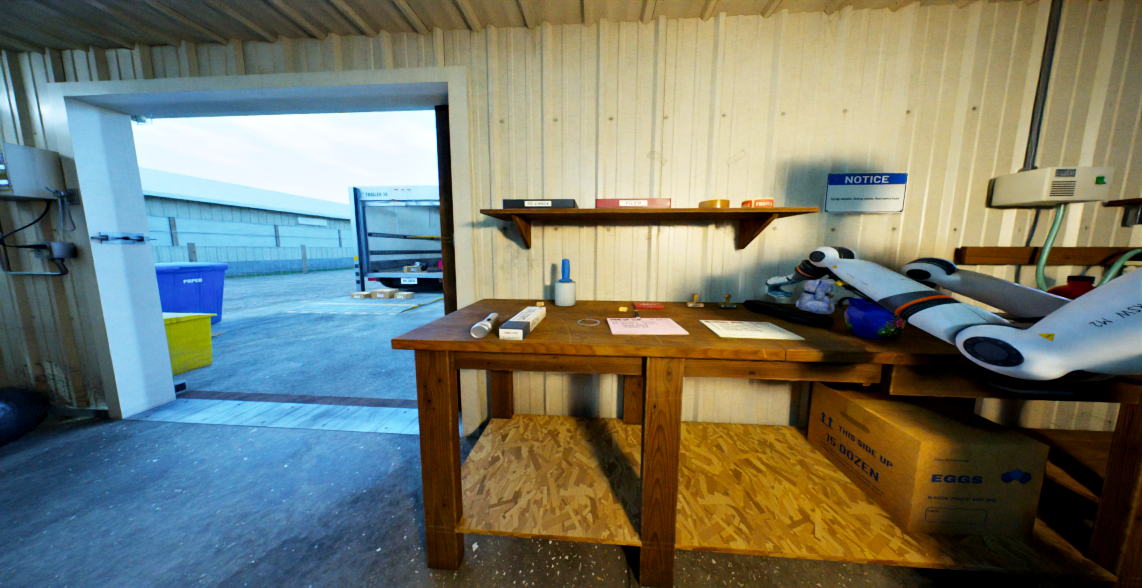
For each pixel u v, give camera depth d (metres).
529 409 1.154
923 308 0.401
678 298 1.063
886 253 0.977
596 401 1.110
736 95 0.970
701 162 1.004
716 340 0.597
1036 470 0.627
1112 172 0.802
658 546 0.632
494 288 1.088
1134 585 0.568
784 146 0.980
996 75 0.914
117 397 1.258
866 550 0.617
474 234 1.089
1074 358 0.273
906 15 0.906
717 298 1.053
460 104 1.017
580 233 1.058
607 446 0.939
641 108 0.997
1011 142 0.931
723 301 1.049
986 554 0.610
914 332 0.661
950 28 0.905
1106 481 0.582
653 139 0.996
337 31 1.021
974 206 0.960
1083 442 0.910
